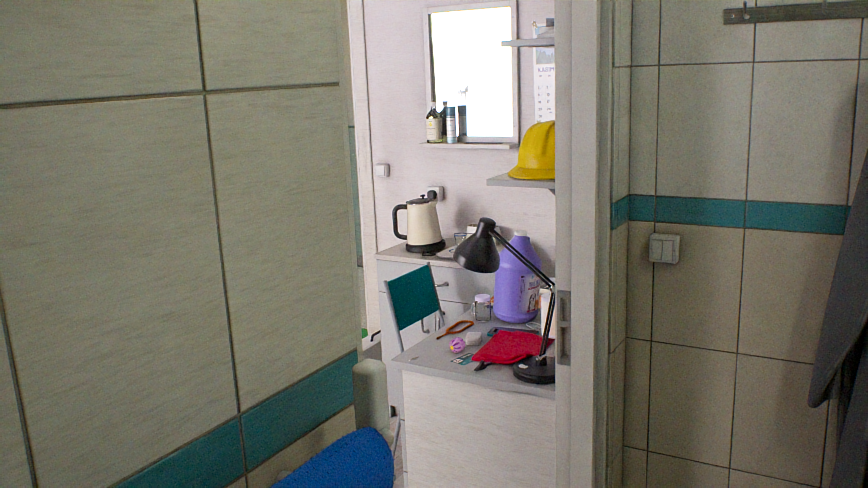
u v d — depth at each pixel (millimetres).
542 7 3101
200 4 629
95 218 561
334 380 839
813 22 1523
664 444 1895
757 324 1713
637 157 1770
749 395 1758
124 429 599
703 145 1688
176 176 624
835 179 1566
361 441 720
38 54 511
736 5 1589
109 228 572
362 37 3567
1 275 502
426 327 3266
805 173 1593
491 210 3433
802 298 1651
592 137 1643
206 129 649
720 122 1659
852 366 1542
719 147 1671
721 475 1836
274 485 641
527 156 1983
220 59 654
